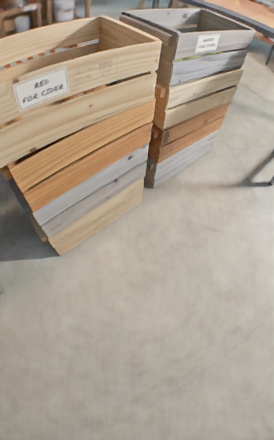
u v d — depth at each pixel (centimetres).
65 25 56.1
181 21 90.6
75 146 53.8
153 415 49.8
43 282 74.1
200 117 99.1
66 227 73.1
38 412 40.3
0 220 84.9
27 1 159.3
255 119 170.8
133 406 51.2
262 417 50.9
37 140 44.9
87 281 78.9
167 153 99.4
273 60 282.9
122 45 60.8
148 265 88.2
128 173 82.4
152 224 100.6
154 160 99.7
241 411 53.0
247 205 116.6
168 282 85.0
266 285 89.7
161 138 88.2
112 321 71.1
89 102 49.4
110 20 59.1
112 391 53.7
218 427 48.2
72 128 50.6
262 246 102.3
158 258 91.0
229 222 108.2
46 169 50.3
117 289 79.5
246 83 210.8
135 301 77.8
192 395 56.8
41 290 71.9
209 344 70.9
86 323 68.4
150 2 413.9
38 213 57.6
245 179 128.2
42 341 59.5
